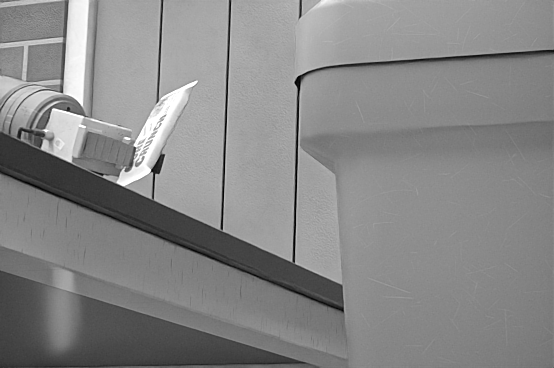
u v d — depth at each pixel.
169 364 2.028
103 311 1.554
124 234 1.100
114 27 2.648
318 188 2.446
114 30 2.646
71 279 1.062
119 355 1.940
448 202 0.931
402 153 0.945
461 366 0.912
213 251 1.213
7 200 0.961
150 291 1.131
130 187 2.569
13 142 0.953
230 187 2.502
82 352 1.918
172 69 2.589
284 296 1.368
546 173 0.916
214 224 2.498
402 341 0.925
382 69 0.946
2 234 0.954
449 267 0.924
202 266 1.216
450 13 0.935
